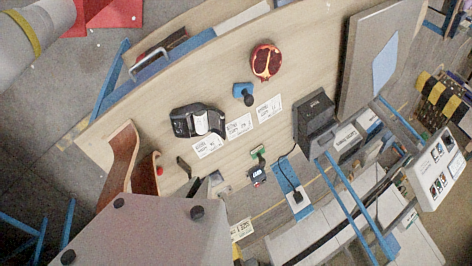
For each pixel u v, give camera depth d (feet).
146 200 0.259
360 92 2.172
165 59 1.658
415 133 5.683
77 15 1.269
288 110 2.247
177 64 1.420
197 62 1.478
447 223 16.915
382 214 11.511
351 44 1.674
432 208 1.395
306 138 2.202
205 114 1.637
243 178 2.748
